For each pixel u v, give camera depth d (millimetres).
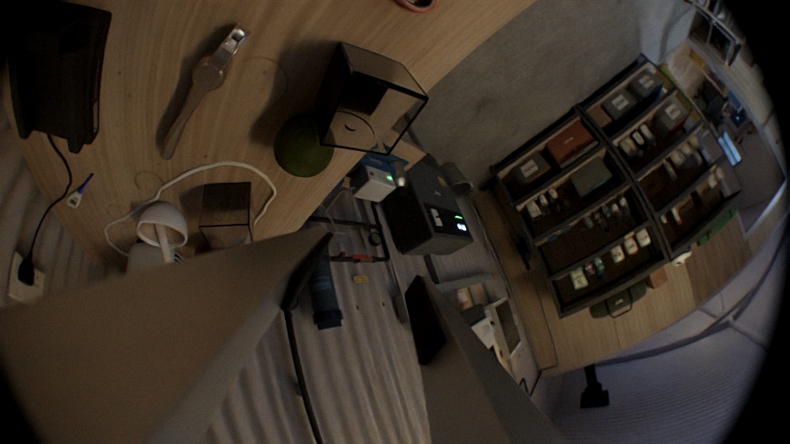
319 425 566
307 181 356
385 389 792
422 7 149
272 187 334
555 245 1956
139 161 191
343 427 603
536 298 2028
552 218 2009
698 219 699
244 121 222
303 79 203
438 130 1562
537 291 2023
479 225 2261
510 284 2278
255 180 316
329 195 734
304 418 544
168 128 181
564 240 1887
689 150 643
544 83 1252
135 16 62
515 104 1434
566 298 1779
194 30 110
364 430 634
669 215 968
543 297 1971
